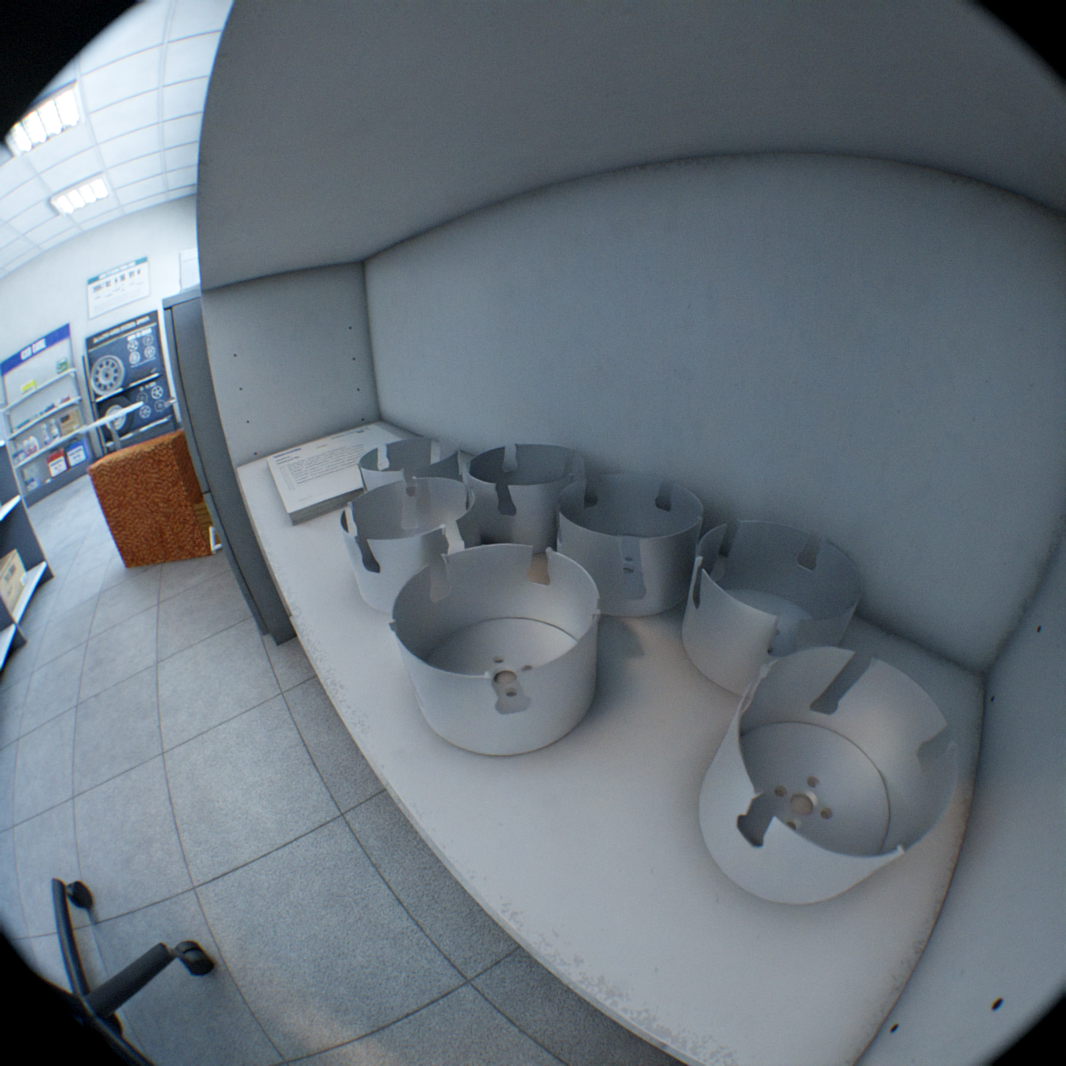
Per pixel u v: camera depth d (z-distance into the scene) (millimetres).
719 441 331
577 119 177
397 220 404
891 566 255
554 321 405
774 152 187
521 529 365
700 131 179
